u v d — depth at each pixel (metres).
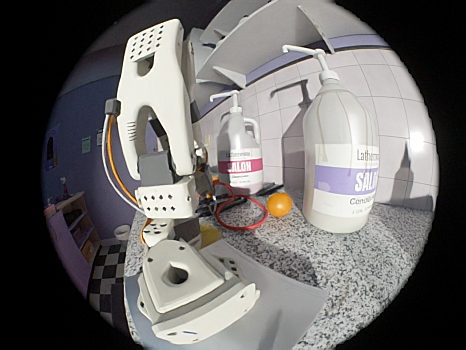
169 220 0.082
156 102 0.060
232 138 0.345
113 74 0.603
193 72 0.086
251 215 0.256
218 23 0.270
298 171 0.386
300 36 0.172
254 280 0.090
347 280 0.060
